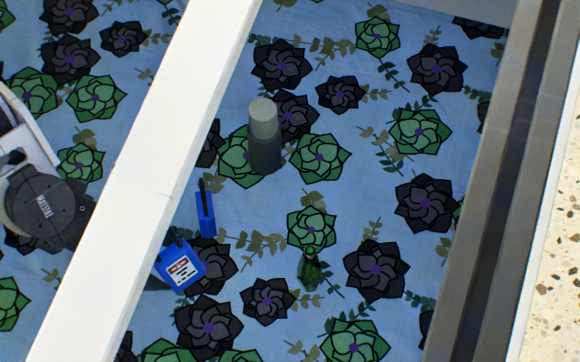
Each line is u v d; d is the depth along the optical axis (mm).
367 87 1448
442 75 1456
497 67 1462
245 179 1380
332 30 1494
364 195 1368
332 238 1338
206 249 1332
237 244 1335
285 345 1270
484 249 594
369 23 1500
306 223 1349
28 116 1039
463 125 1418
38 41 1488
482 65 1464
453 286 573
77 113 1430
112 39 1489
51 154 1051
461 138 1408
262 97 1441
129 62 1470
